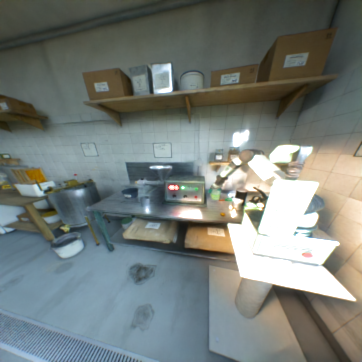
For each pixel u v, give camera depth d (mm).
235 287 978
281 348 676
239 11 833
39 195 1425
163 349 684
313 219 432
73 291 974
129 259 1253
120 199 1258
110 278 1069
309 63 695
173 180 1031
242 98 933
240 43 895
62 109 1363
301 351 665
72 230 1725
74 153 1582
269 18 821
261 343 694
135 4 872
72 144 1530
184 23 905
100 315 829
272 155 404
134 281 1042
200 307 864
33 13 920
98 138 1429
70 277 1082
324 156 779
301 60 695
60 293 961
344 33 703
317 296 777
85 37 1050
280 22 820
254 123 1084
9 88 1374
